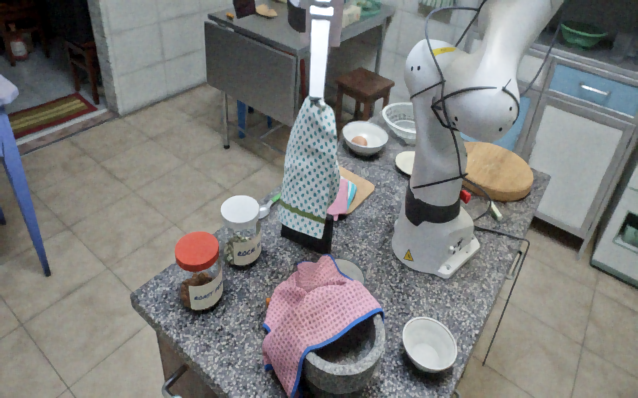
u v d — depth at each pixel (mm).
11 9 3519
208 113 3309
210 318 815
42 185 2492
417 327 802
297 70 2290
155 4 3095
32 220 1823
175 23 3283
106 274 2029
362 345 736
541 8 757
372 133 1358
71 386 1610
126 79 3101
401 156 1291
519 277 2230
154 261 2115
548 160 2268
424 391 737
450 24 2742
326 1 511
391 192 1171
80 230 2237
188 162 2786
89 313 1858
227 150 2932
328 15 513
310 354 647
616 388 1784
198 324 803
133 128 3053
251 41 2318
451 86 762
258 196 2573
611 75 1960
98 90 3363
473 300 901
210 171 2729
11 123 2960
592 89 1994
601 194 2160
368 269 945
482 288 929
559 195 2296
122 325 1826
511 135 2344
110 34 2897
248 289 876
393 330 827
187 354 757
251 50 2339
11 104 3175
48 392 1586
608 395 1756
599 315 2077
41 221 2265
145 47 3142
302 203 546
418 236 927
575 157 2181
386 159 1298
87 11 3004
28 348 1712
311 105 513
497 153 1303
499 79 718
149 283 867
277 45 2251
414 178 898
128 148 2855
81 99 3293
